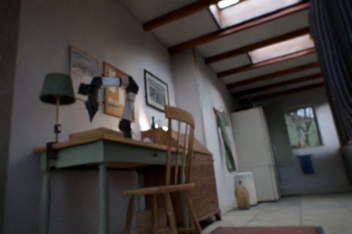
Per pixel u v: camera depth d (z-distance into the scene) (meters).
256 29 3.479
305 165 5.701
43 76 1.672
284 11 3.048
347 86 0.349
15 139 1.423
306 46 4.096
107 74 2.286
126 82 1.673
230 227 2.441
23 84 1.531
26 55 1.587
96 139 1.270
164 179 2.378
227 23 3.320
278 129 5.235
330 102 0.485
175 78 3.690
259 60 4.406
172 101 3.520
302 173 5.760
